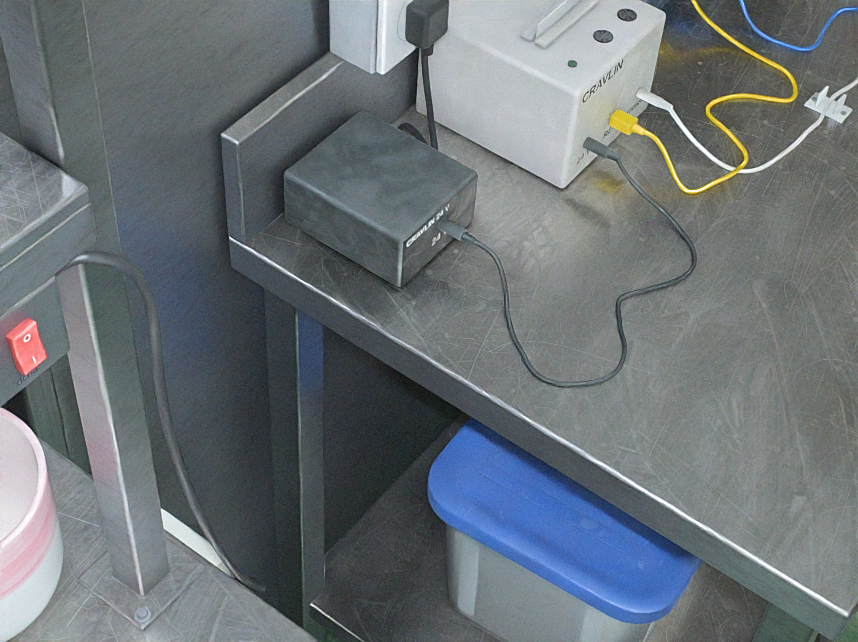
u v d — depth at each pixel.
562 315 1.255
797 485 1.152
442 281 1.273
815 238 1.331
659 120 1.425
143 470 0.963
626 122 1.351
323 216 1.266
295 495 1.566
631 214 1.339
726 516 1.130
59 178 0.735
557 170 1.340
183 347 1.340
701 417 1.191
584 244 1.311
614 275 1.288
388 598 1.753
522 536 1.524
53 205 0.722
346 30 1.244
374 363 1.720
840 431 1.189
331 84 1.273
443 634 1.725
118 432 0.914
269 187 1.273
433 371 1.221
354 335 1.263
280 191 1.292
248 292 1.389
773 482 1.153
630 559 1.517
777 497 1.144
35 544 0.972
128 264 0.799
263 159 1.242
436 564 1.787
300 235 1.300
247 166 1.227
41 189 0.729
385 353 1.250
